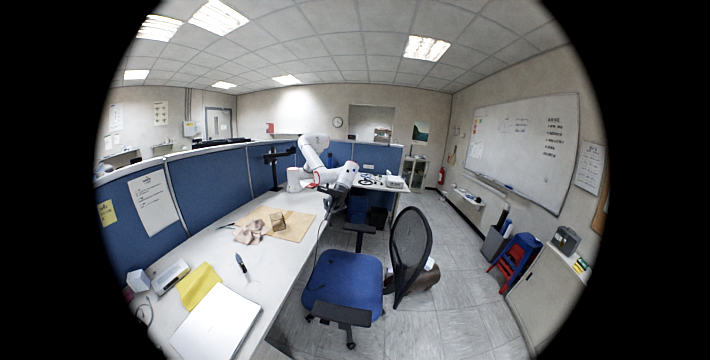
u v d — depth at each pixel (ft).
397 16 3.191
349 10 3.149
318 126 12.123
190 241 1.554
